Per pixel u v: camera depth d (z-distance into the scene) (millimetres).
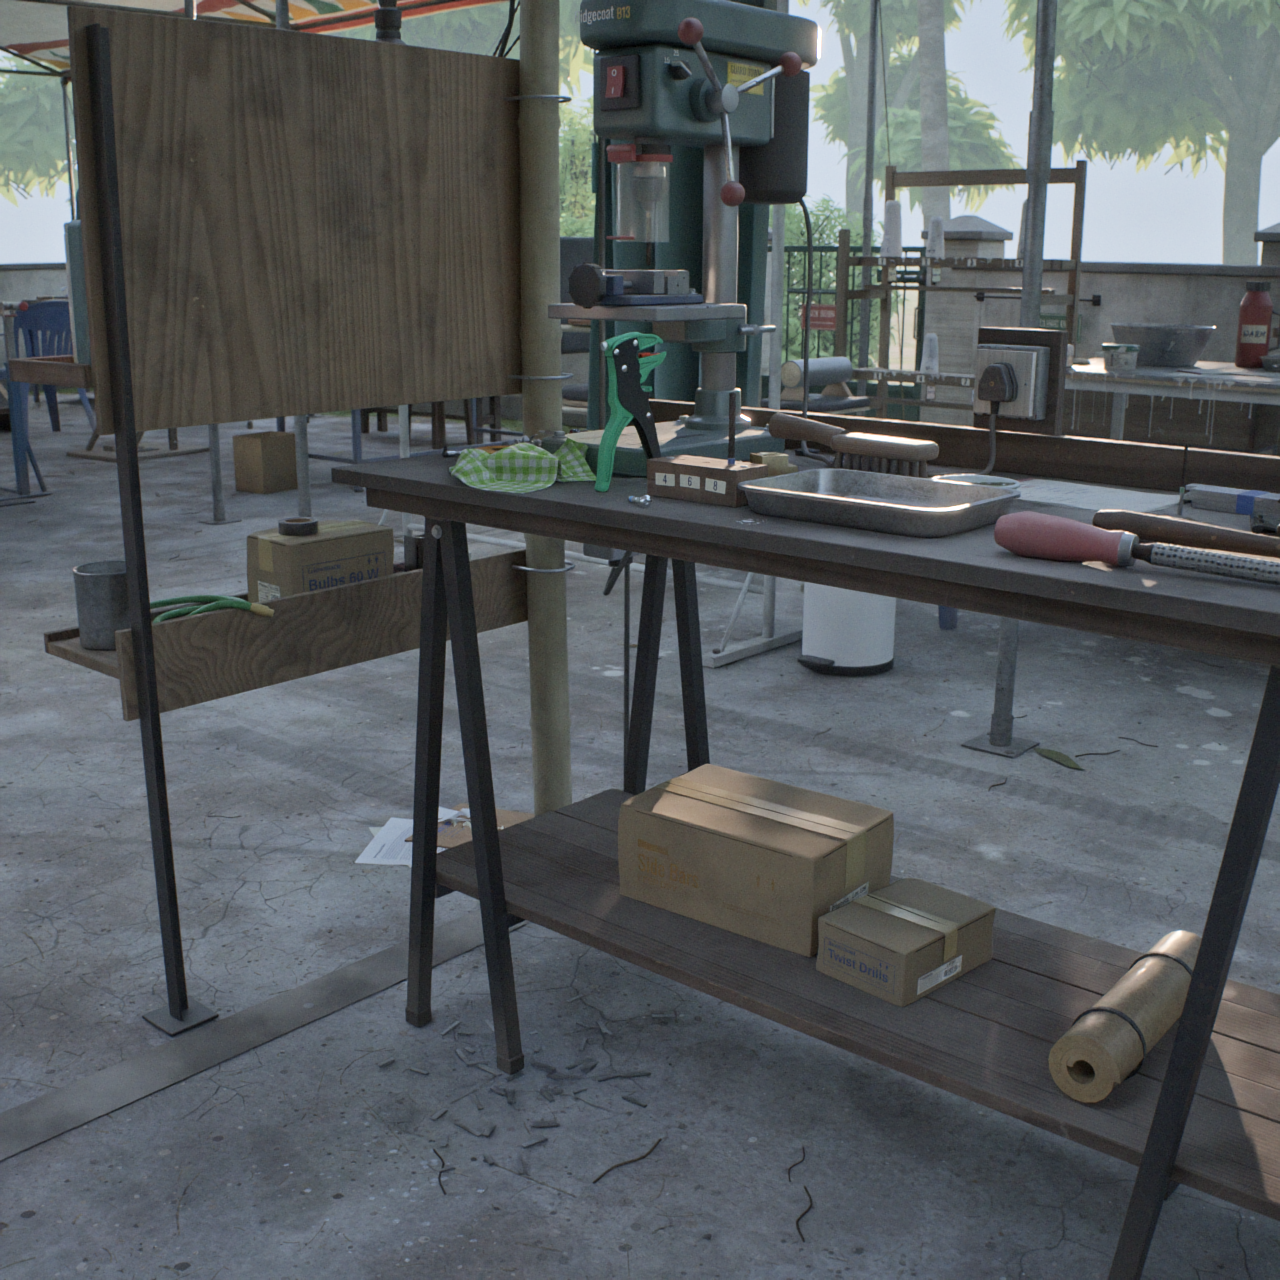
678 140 1794
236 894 2497
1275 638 1123
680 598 2153
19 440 6627
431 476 1752
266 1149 1773
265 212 1956
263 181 1945
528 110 2222
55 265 12217
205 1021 2064
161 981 2190
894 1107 1870
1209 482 1636
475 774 1859
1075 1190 1692
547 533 1638
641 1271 1559
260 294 1975
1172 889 2520
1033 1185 1703
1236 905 1221
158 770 1986
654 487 1601
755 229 3802
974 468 1833
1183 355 4019
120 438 1840
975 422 1797
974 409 1755
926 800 2945
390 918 2412
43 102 24225
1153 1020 1483
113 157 1772
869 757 3199
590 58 25616
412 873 1993
